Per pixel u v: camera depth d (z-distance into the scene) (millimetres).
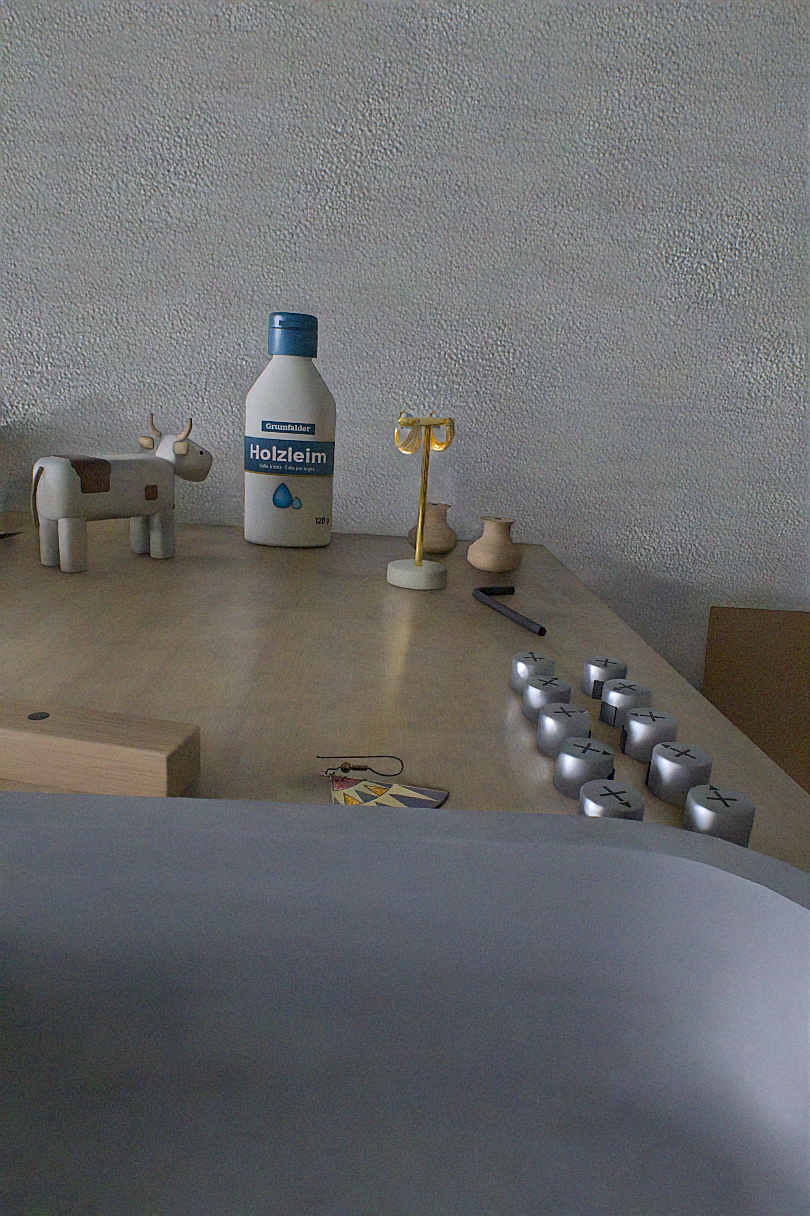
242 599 369
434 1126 108
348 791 197
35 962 118
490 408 582
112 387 569
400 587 412
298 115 526
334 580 417
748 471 600
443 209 544
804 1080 105
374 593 396
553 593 422
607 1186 102
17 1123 105
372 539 538
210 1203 96
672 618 631
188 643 303
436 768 216
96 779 189
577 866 120
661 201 547
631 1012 121
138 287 552
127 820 118
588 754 203
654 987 120
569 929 121
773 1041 110
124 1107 108
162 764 184
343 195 540
